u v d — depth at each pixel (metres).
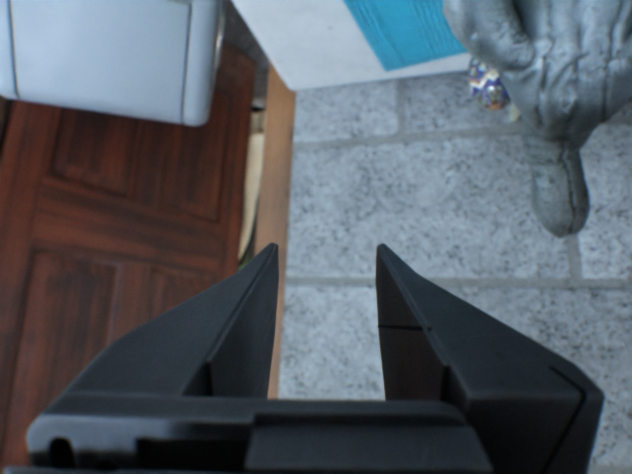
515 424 0.062
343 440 0.054
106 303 1.313
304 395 0.621
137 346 0.074
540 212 0.335
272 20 0.500
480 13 0.234
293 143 0.723
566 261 0.563
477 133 0.637
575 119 0.264
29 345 1.136
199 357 0.071
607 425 0.508
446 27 0.495
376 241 0.643
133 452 0.057
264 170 0.758
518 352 0.072
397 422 0.057
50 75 0.678
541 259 0.573
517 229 0.590
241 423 0.056
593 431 0.062
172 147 1.560
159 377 0.065
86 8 0.642
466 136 0.641
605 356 0.525
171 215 1.516
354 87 0.713
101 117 1.356
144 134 1.465
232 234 1.725
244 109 1.850
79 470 0.056
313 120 0.721
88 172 1.308
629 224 0.551
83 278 1.263
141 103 0.723
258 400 0.060
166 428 0.056
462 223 0.613
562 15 0.231
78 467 0.058
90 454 0.058
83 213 1.278
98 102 0.711
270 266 0.120
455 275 0.600
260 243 0.728
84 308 1.256
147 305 1.412
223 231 1.691
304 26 0.508
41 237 1.180
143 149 1.456
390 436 0.055
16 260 1.126
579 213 0.326
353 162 0.682
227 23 1.718
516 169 0.608
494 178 0.614
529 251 0.579
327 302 0.642
